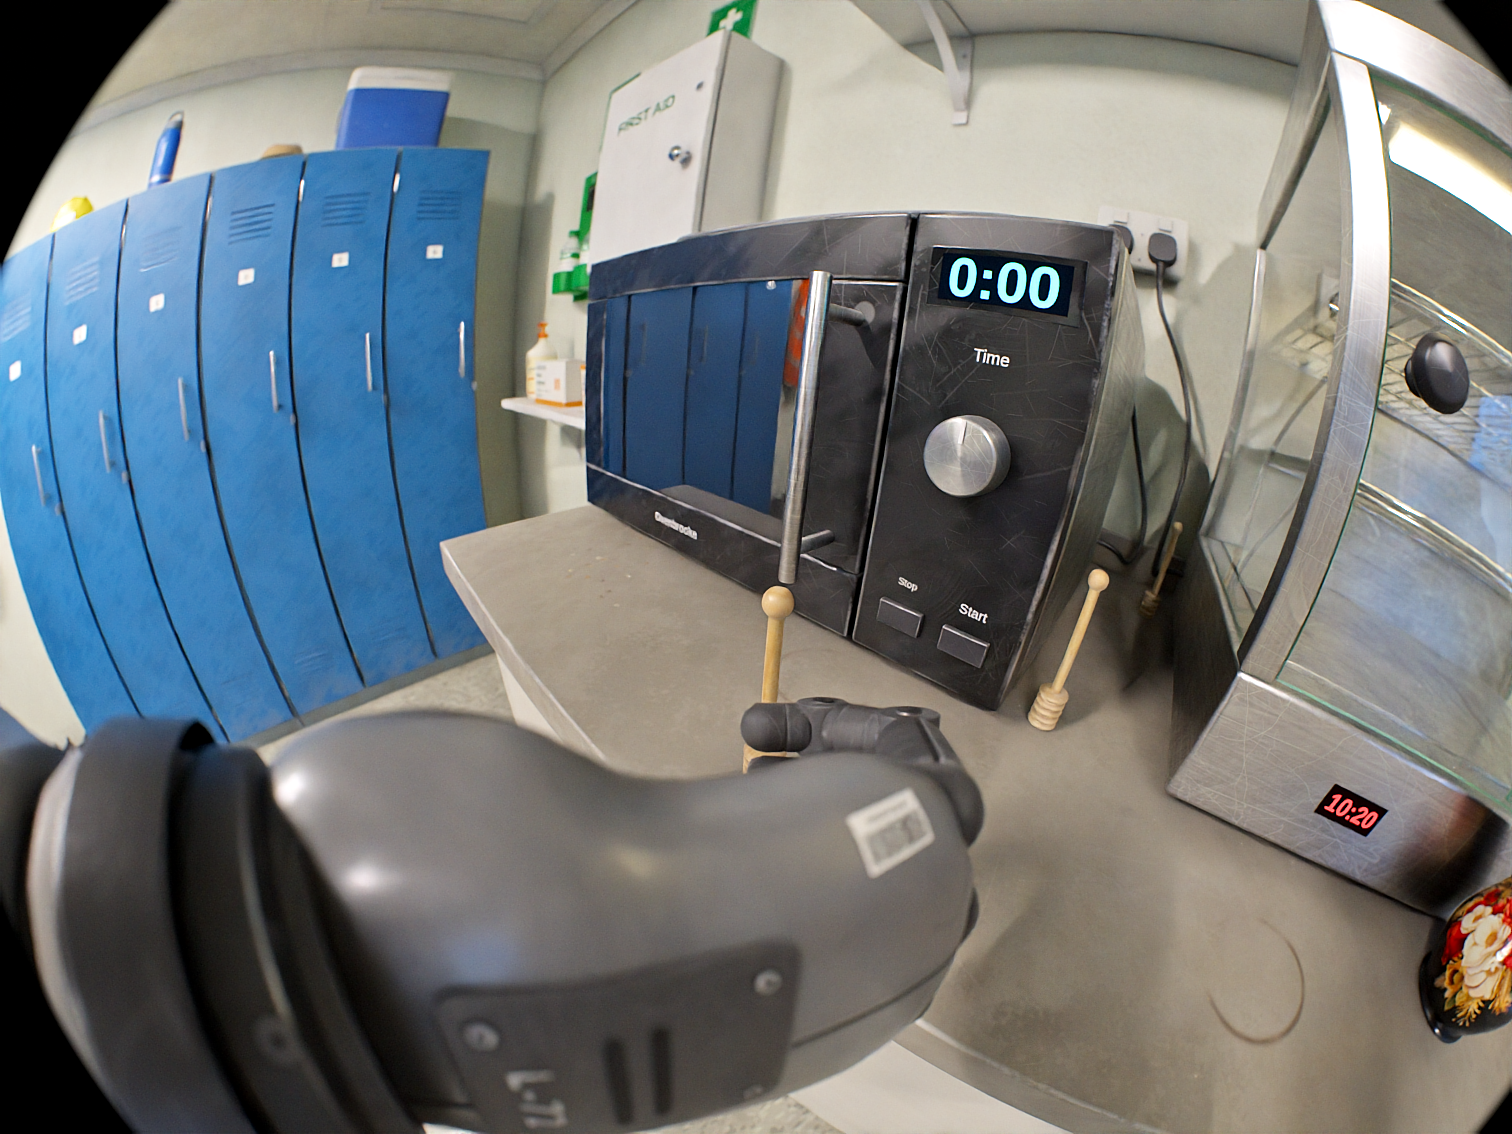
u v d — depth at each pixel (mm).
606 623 344
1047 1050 113
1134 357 317
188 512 592
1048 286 186
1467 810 73
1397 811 113
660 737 252
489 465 1763
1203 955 135
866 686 314
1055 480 217
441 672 1492
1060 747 272
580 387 1103
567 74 993
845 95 566
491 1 526
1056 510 222
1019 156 465
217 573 714
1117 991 131
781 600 179
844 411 284
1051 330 194
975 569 260
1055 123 411
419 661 1390
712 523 394
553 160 1160
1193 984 124
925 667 300
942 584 276
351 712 1199
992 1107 185
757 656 331
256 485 770
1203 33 190
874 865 55
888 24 409
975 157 502
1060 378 200
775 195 726
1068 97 379
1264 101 207
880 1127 330
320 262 684
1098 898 175
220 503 689
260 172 378
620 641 326
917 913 57
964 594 269
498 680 1526
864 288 248
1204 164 316
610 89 891
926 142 533
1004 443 221
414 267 920
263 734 921
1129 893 175
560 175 1151
